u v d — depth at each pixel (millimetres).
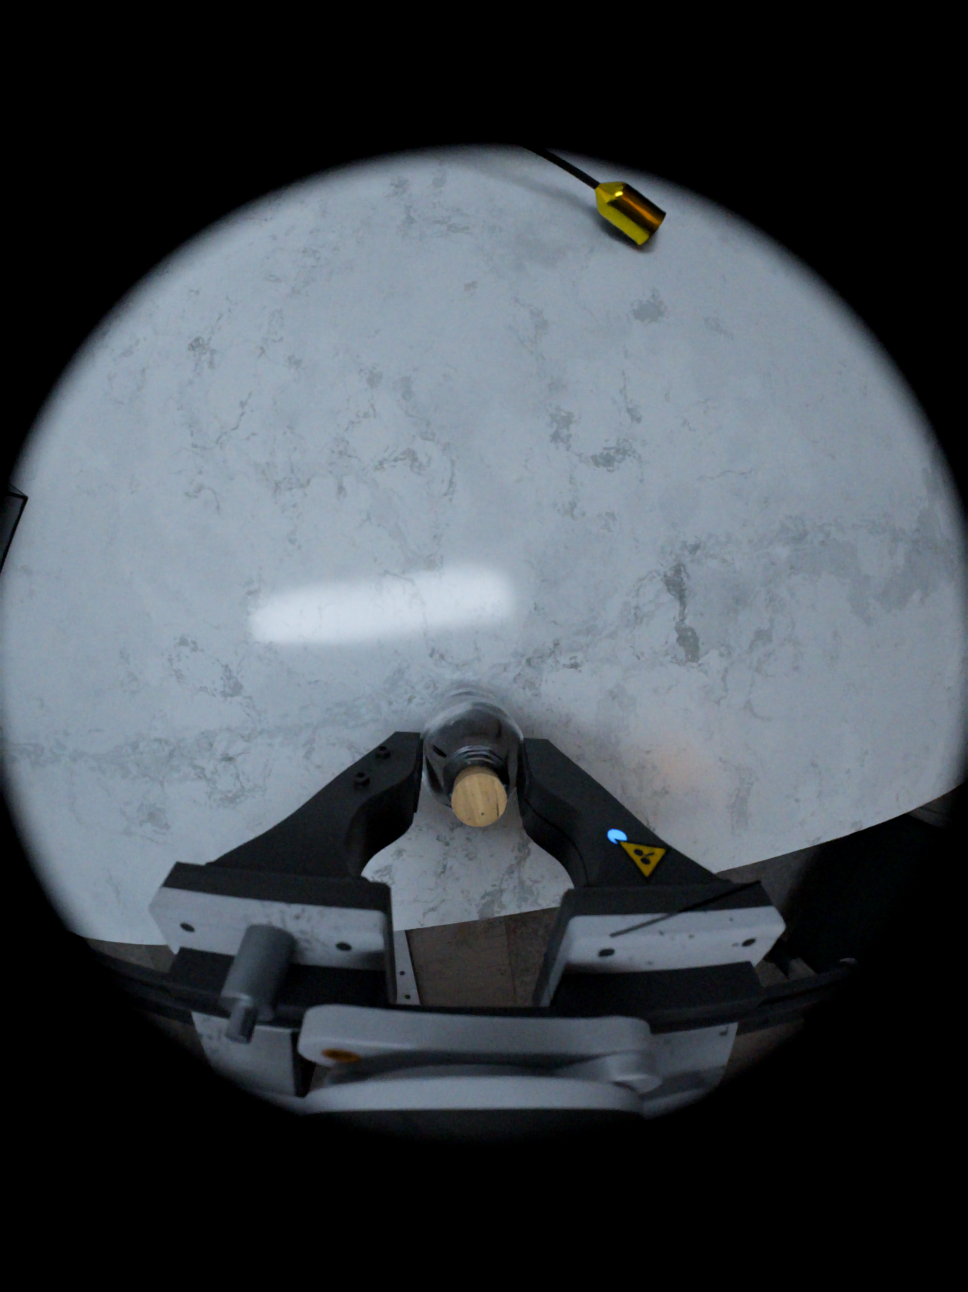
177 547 204
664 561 221
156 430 200
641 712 225
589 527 217
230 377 201
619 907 77
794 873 1022
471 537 214
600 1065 55
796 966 786
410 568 213
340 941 70
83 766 206
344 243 200
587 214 208
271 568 208
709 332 216
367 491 209
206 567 206
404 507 211
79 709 205
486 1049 55
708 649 225
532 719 221
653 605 222
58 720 204
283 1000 67
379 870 220
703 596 224
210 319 198
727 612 225
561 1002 75
